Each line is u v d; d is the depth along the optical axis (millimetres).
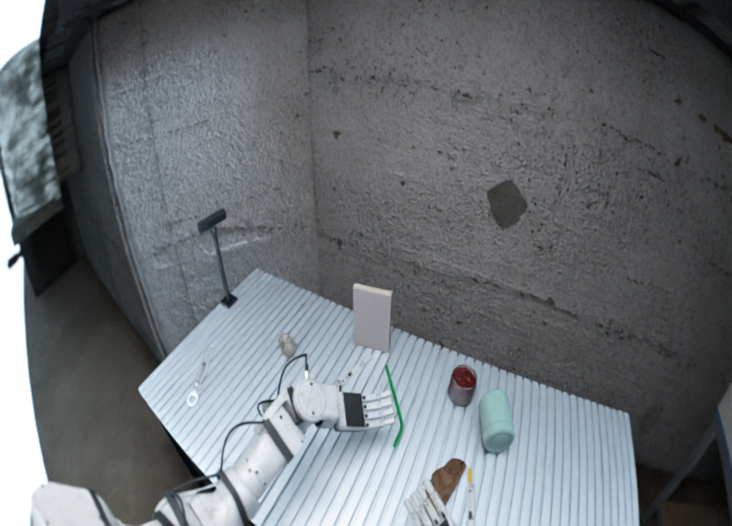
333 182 1577
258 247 1668
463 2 932
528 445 757
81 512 227
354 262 1725
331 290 1909
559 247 1117
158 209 1335
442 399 895
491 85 1017
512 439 717
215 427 806
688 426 935
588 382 1253
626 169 847
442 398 898
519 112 1008
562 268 1142
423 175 1319
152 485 1248
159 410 815
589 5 692
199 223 1003
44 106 1034
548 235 1126
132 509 1114
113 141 1085
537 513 609
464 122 1140
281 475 718
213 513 454
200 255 1545
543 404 849
